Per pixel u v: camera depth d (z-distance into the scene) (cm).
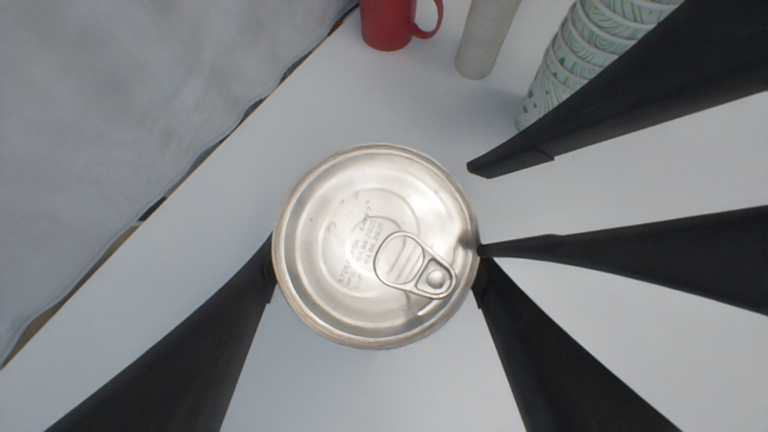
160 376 8.1
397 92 44.8
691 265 7.6
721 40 7.5
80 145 28.5
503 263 37.3
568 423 7.9
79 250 34.2
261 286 12.3
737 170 41.5
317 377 33.2
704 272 7.4
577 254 9.6
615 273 8.9
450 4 50.4
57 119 25.8
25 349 33.7
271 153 41.6
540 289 36.3
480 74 44.6
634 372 33.6
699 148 42.5
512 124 43.3
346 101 44.3
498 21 36.6
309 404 32.4
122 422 7.1
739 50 7.3
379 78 45.6
